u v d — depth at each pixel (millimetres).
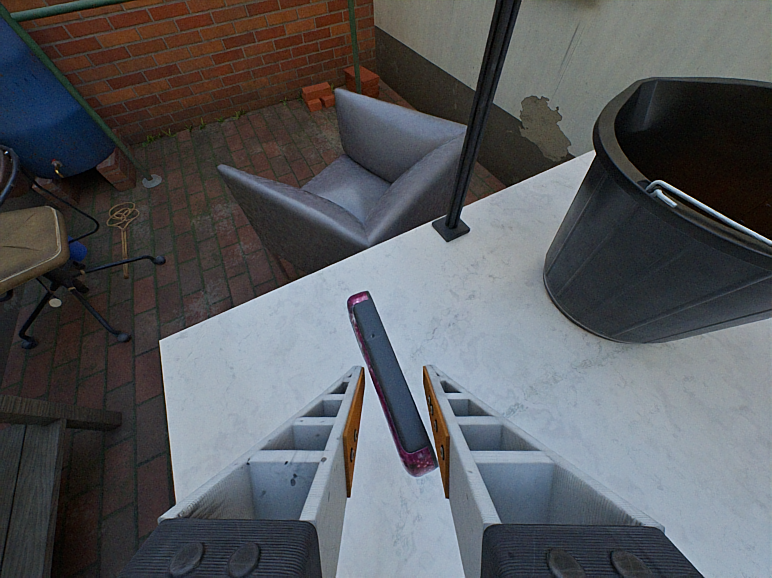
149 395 1283
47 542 818
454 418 74
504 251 561
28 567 787
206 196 2006
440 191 968
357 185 1213
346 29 2467
